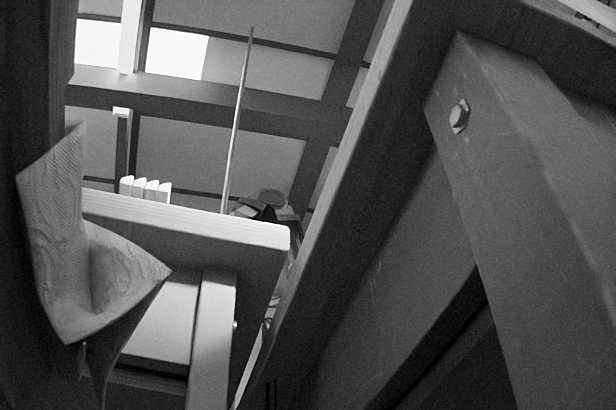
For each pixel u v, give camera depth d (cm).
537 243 20.7
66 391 50.9
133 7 280.2
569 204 19.6
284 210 107.6
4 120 19.4
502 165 24.7
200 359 49.6
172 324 52.6
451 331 34.1
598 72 34.9
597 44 33.3
